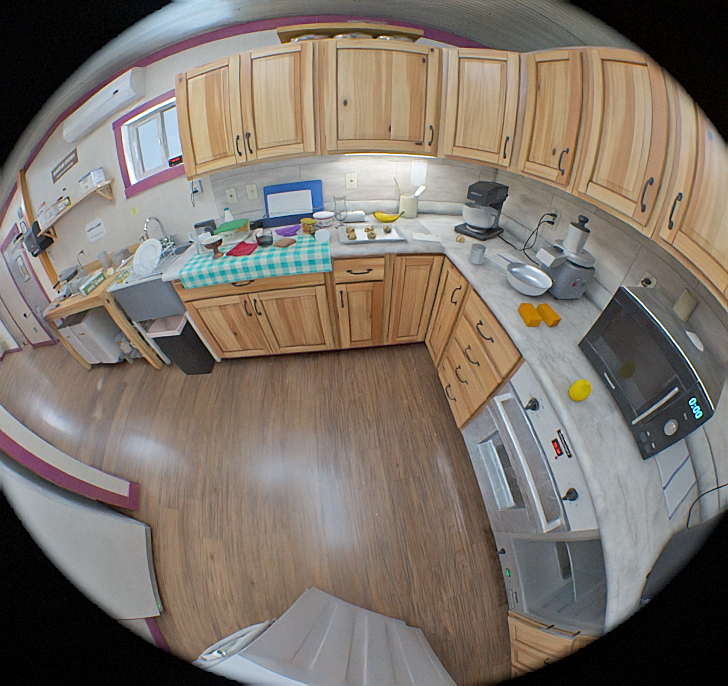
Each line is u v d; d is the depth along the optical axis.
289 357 1.770
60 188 0.573
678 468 0.230
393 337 1.662
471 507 0.987
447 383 1.368
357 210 1.532
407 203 1.408
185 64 0.428
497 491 0.814
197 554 0.655
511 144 0.779
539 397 0.619
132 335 1.295
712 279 0.159
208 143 0.790
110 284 1.054
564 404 0.511
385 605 0.566
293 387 1.579
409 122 0.890
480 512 0.957
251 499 1.001
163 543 0.628
